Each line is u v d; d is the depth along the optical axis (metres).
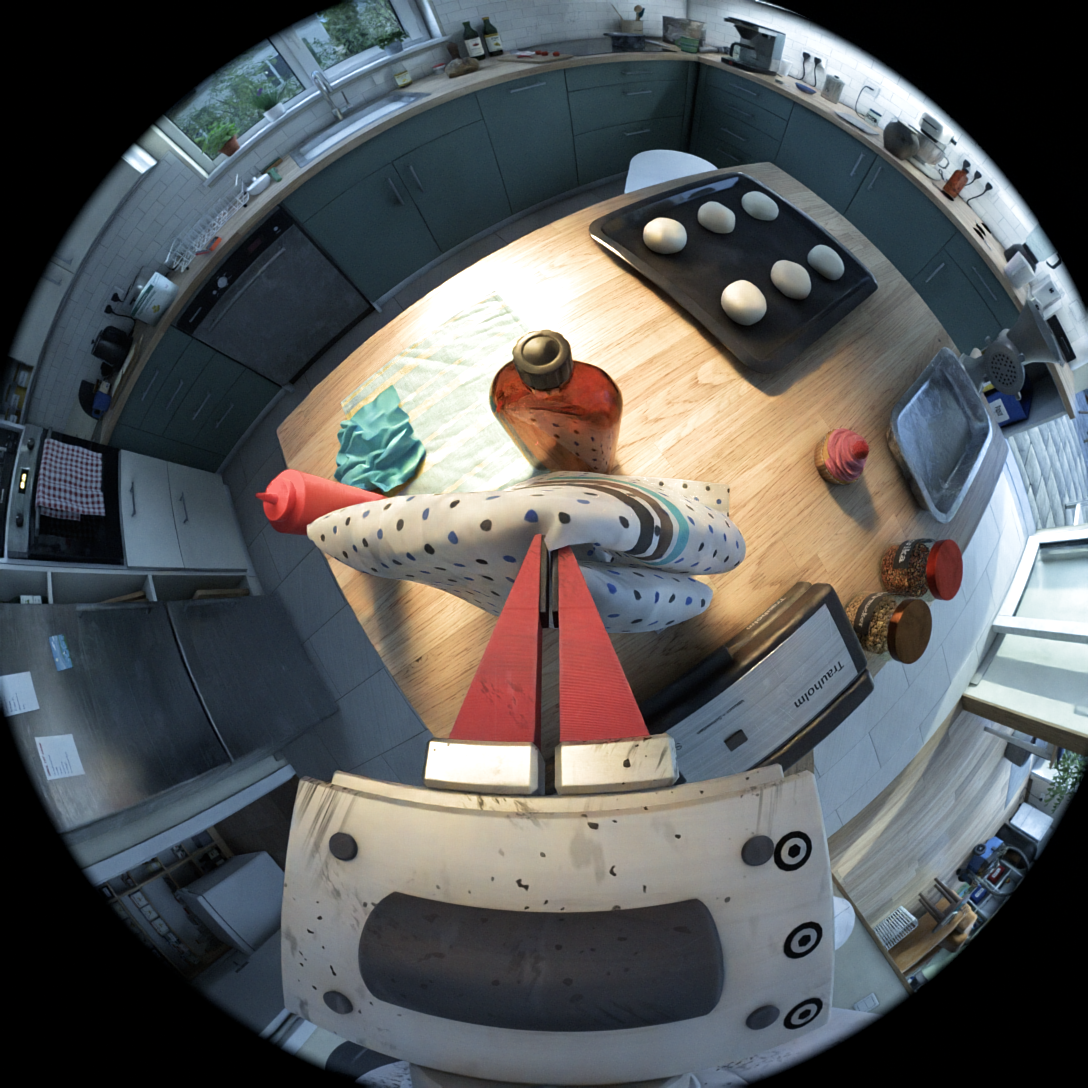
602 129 0.962
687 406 0.386
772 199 0.377
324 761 1.370
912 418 0.346
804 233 0.378
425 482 0.413
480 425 0.410
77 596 0.456
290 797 1.389
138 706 0.472
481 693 0.084
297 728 1.050
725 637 0.367
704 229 0.397
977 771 0.884
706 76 0.593
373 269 1.200
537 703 0.085
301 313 1.132
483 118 0.729
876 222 0.710
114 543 0.628
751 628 0.341
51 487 0.310
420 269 1.422
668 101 0.817
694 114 0.905
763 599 0.364
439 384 0.420
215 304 0.767
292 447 0.445
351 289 1.211
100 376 0.663
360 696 1.362
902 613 0.245
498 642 0.095
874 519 0.350
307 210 0.733
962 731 0.973
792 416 0.371
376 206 0.912
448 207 1.111
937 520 0.301
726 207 0.396
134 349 0.596
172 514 1.001
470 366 0.417
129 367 0.606
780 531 0.366
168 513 0.978
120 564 0.668
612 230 0.405
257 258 0.754
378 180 0.801
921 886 0.799
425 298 0.436
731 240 0.391
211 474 1.353
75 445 0.460
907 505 0.343
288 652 1.255
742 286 0.348
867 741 1.095
